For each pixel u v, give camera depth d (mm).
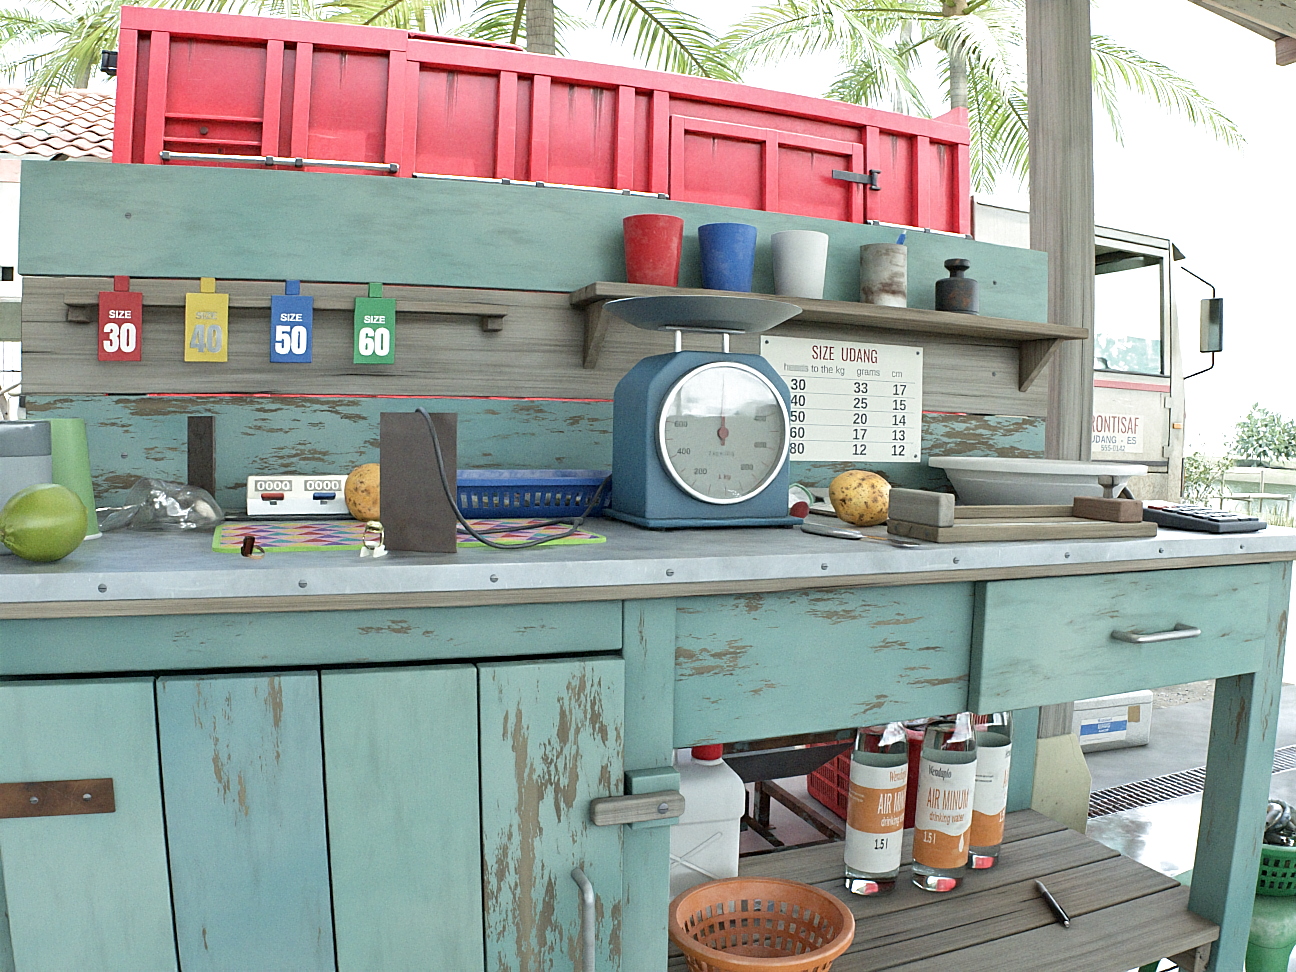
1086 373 1759
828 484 1550
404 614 791
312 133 3246
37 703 673
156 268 1178
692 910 1151
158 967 716
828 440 1542
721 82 3827
